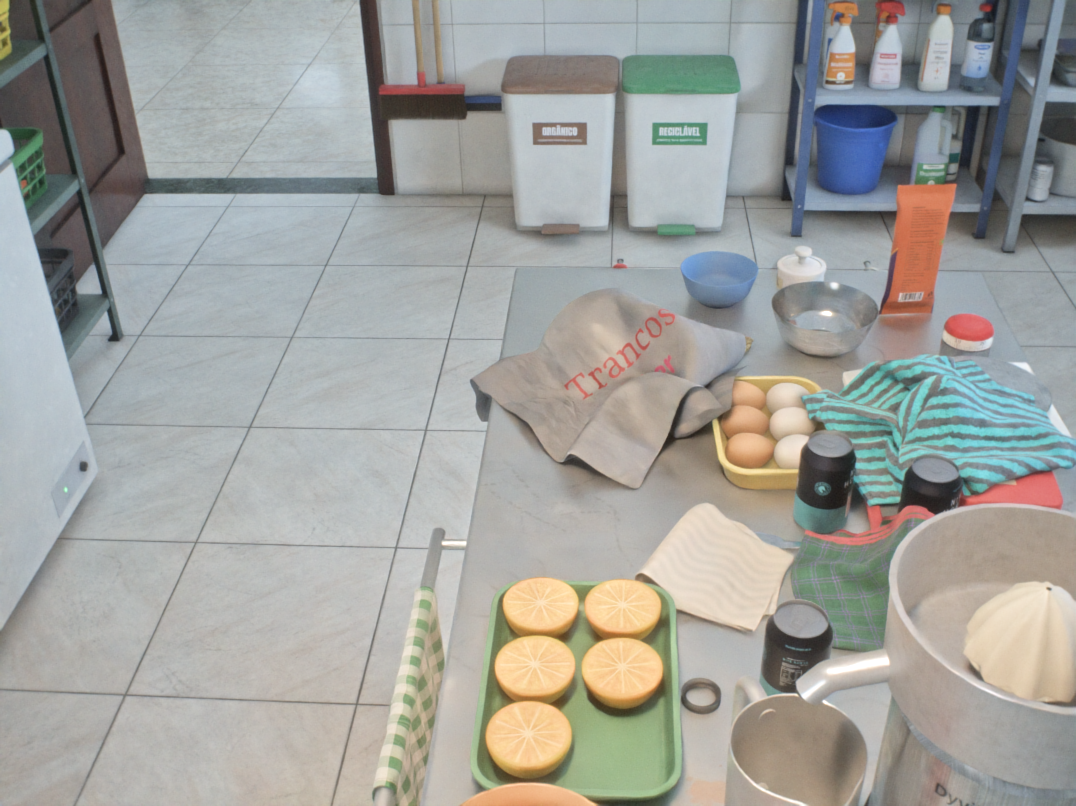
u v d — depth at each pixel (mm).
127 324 3447
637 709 1060
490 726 1000
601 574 1215
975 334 1485
